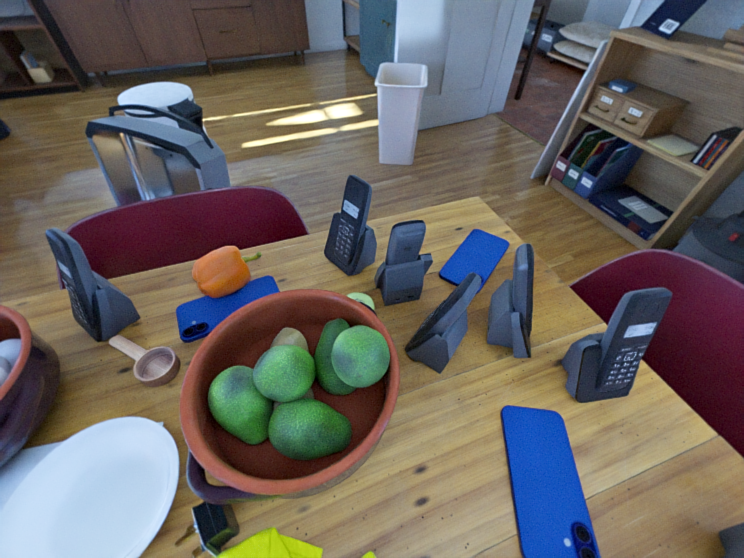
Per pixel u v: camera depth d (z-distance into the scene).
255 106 2.966
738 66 1.260
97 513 0.373
